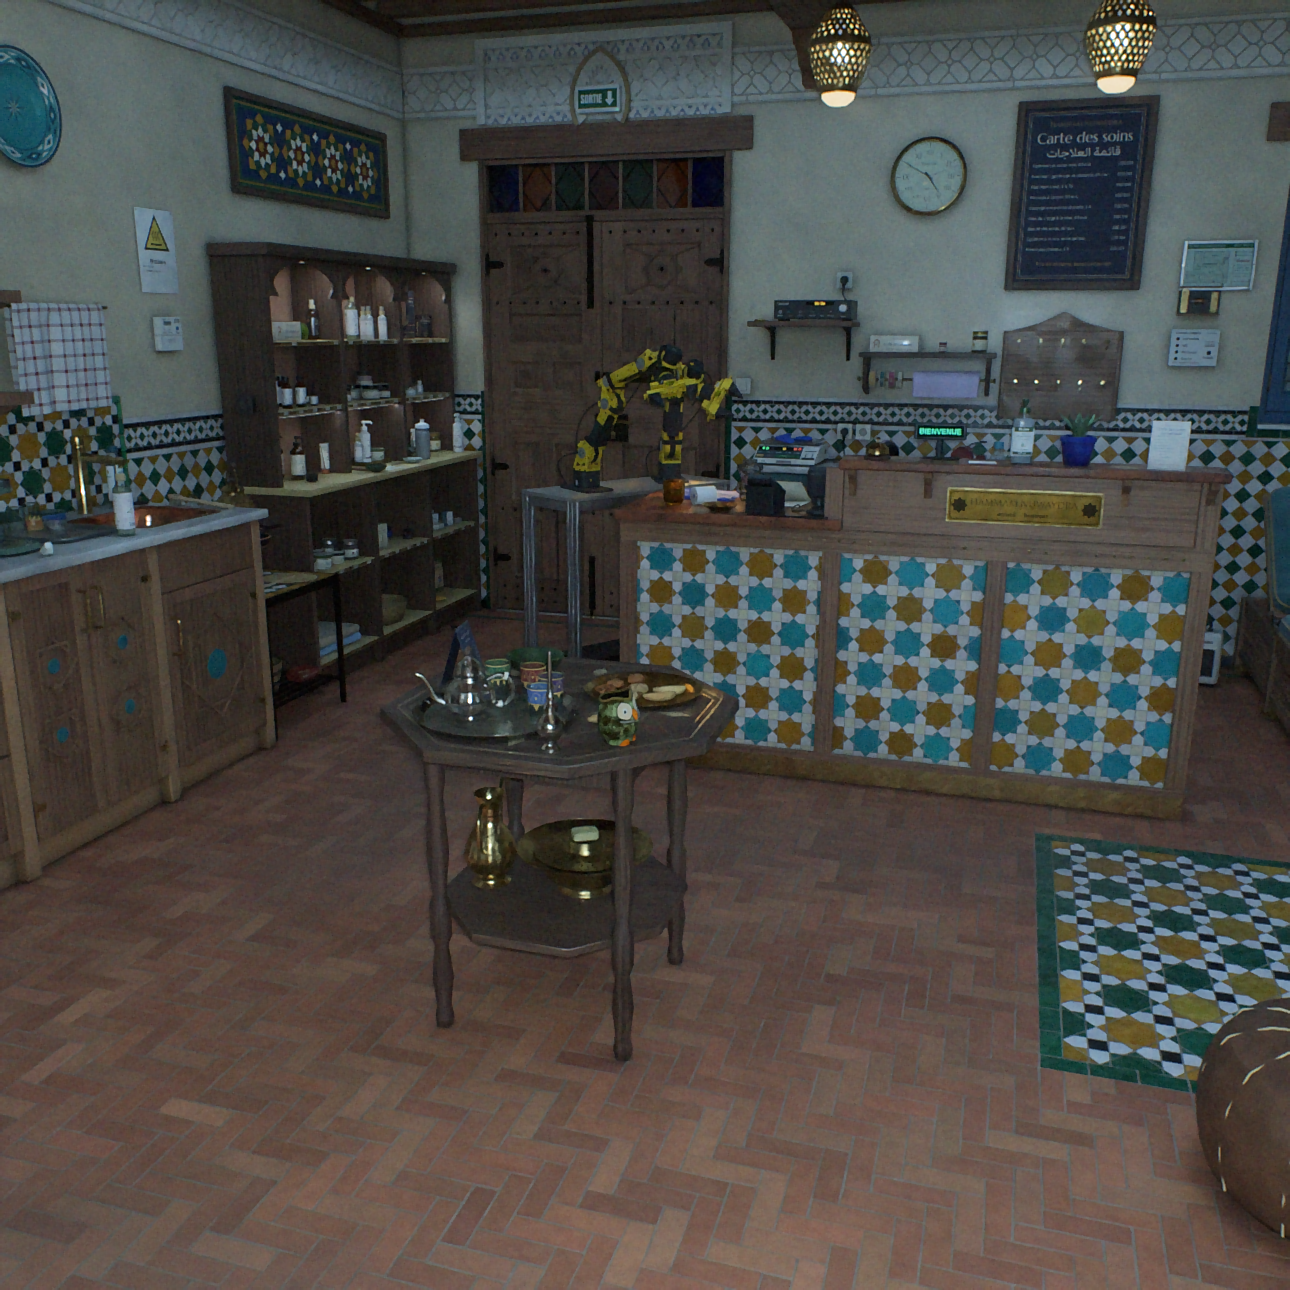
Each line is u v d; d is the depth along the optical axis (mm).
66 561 3374
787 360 5897
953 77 5365
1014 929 3158
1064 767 3939
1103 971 2952
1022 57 5261
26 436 3978
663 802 3994
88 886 3383
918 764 4072
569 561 4527
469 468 6487
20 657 3300
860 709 4096
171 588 3878
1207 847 3661
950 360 5671
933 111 5430
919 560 3912
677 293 5989
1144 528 3682
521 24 5830
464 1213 2140
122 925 3163
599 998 2827
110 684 3653
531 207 7697
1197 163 5172
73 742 3525
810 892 3361
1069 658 3847
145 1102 2443
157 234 4504
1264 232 5161
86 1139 2332
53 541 3582
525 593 4773
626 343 6122
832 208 5661
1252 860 3572
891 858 3577
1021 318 5533
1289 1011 2210
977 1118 2401
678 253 5933
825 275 5746
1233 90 5068
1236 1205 2166
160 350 4543
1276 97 5029
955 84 5366
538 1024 2720
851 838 3716
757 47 5575
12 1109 2419
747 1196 2184
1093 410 5519
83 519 4032
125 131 4311
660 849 3634
